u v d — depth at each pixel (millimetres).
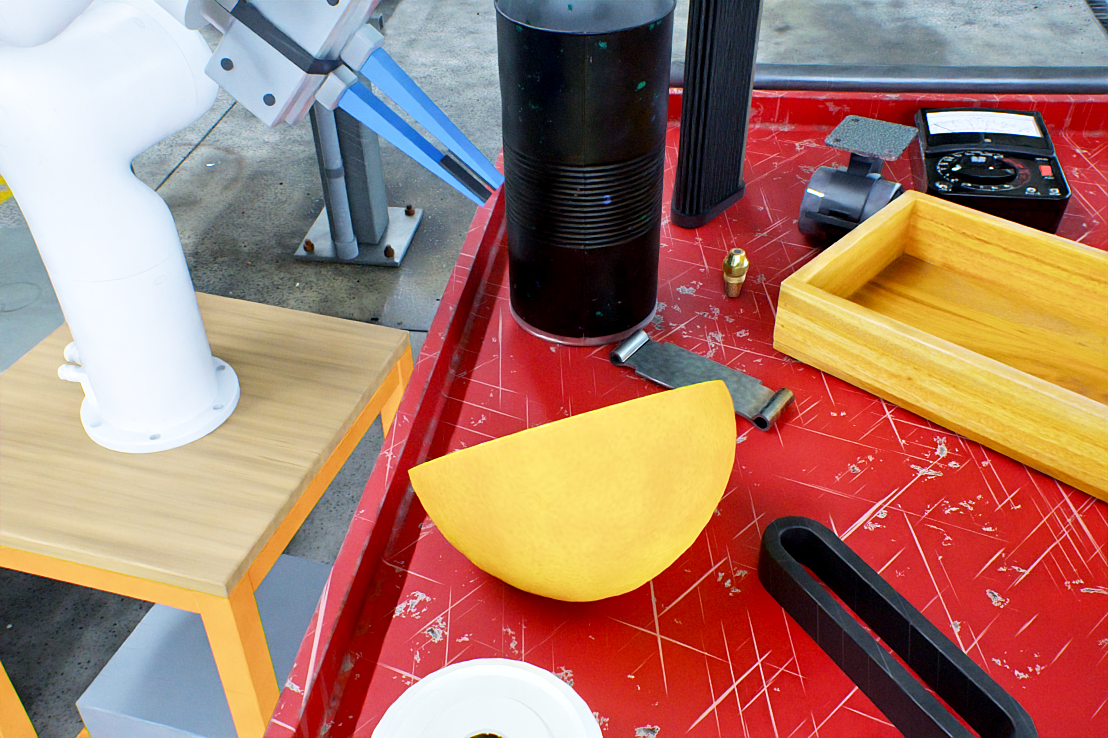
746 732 450
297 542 1542
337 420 898
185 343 853
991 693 437
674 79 972
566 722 387
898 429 601
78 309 807
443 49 3049
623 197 610
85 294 795
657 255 667
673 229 782
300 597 1140
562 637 489
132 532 800
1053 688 468
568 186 601
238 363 963
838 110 896
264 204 2342
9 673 1381
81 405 904
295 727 424
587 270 633
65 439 885
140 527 804
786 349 650
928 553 528
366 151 2067
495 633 492
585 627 494
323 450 870
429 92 2814
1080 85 930
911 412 613
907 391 601
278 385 937
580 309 651
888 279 702
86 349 833
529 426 607
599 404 622
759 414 595
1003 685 469
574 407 620
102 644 1410
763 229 779
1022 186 752
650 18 622
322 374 949
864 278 695
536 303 661
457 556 529
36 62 707
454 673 402
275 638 1098
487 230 739
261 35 514
